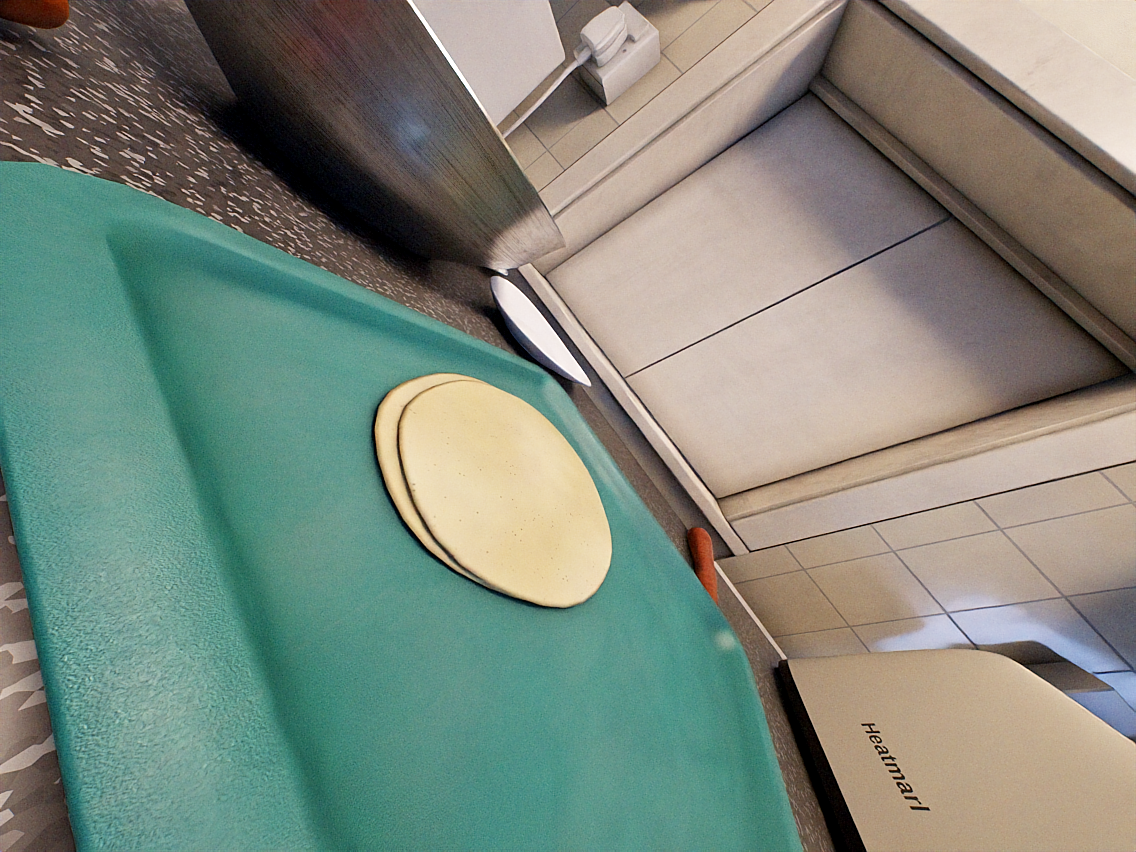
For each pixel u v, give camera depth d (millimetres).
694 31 398
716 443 514
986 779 186
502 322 342
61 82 95
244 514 62
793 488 430
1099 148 284
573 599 124
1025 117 307
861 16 352
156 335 66
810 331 459
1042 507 312
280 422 81
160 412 52
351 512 81
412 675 69
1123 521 294
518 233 206
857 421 445
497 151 152
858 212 431
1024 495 316
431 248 227
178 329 74
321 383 99
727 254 492
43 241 54
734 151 480
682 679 162
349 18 113
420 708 67
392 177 160
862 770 212
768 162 465
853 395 445
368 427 103
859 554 368
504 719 79
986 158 343
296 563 65
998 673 239
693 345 518
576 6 451
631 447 468
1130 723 277
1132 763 173
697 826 107
